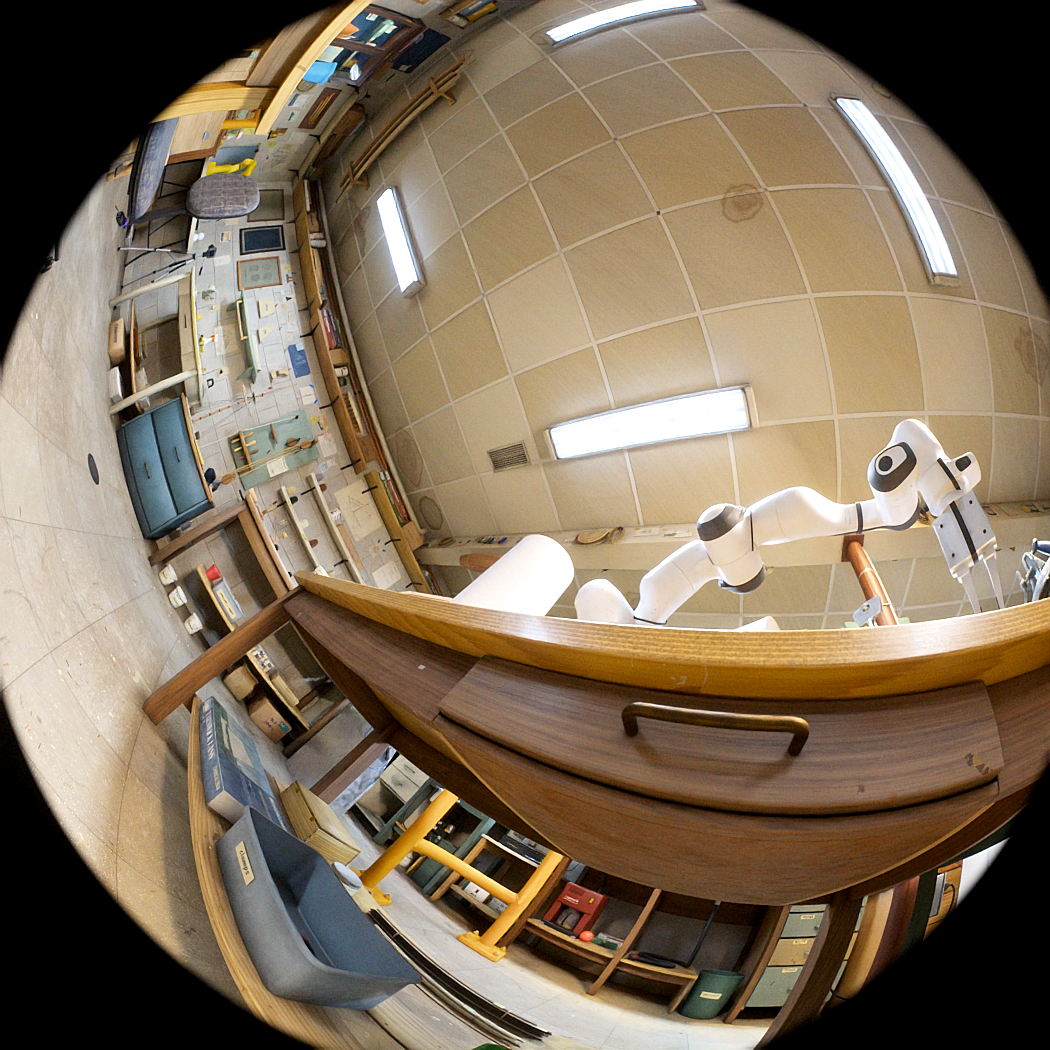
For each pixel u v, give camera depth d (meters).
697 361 1.375
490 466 2.423
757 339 1.153
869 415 0.959
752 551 0.597
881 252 0.494
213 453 1.629
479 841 1.413
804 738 0.120
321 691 2.207
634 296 1.365
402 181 1.481
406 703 0.314
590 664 0.262
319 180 1.654
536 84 0.666
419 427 2.650
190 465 1.244
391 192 1.519
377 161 1.410
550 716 0.240
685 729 0.187
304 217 1.623
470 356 2.061
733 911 0.739
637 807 0.155
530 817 0.342
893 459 0.313
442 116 0.994
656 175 0.910
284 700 1.611
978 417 0.456
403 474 3.080
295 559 2.236
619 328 1.496
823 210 0.569
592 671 0.265
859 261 0.613
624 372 1.606
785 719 0.128
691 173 0.818
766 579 1.657
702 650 0.210
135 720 0.263
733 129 0.509
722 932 0.632
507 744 0.232
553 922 0.894
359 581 2.592
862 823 0.064
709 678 0.201
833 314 0.857
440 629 0.386
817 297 0.871
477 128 1.028
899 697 0.107
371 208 1.736
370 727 1.649
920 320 0.531
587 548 2.000
